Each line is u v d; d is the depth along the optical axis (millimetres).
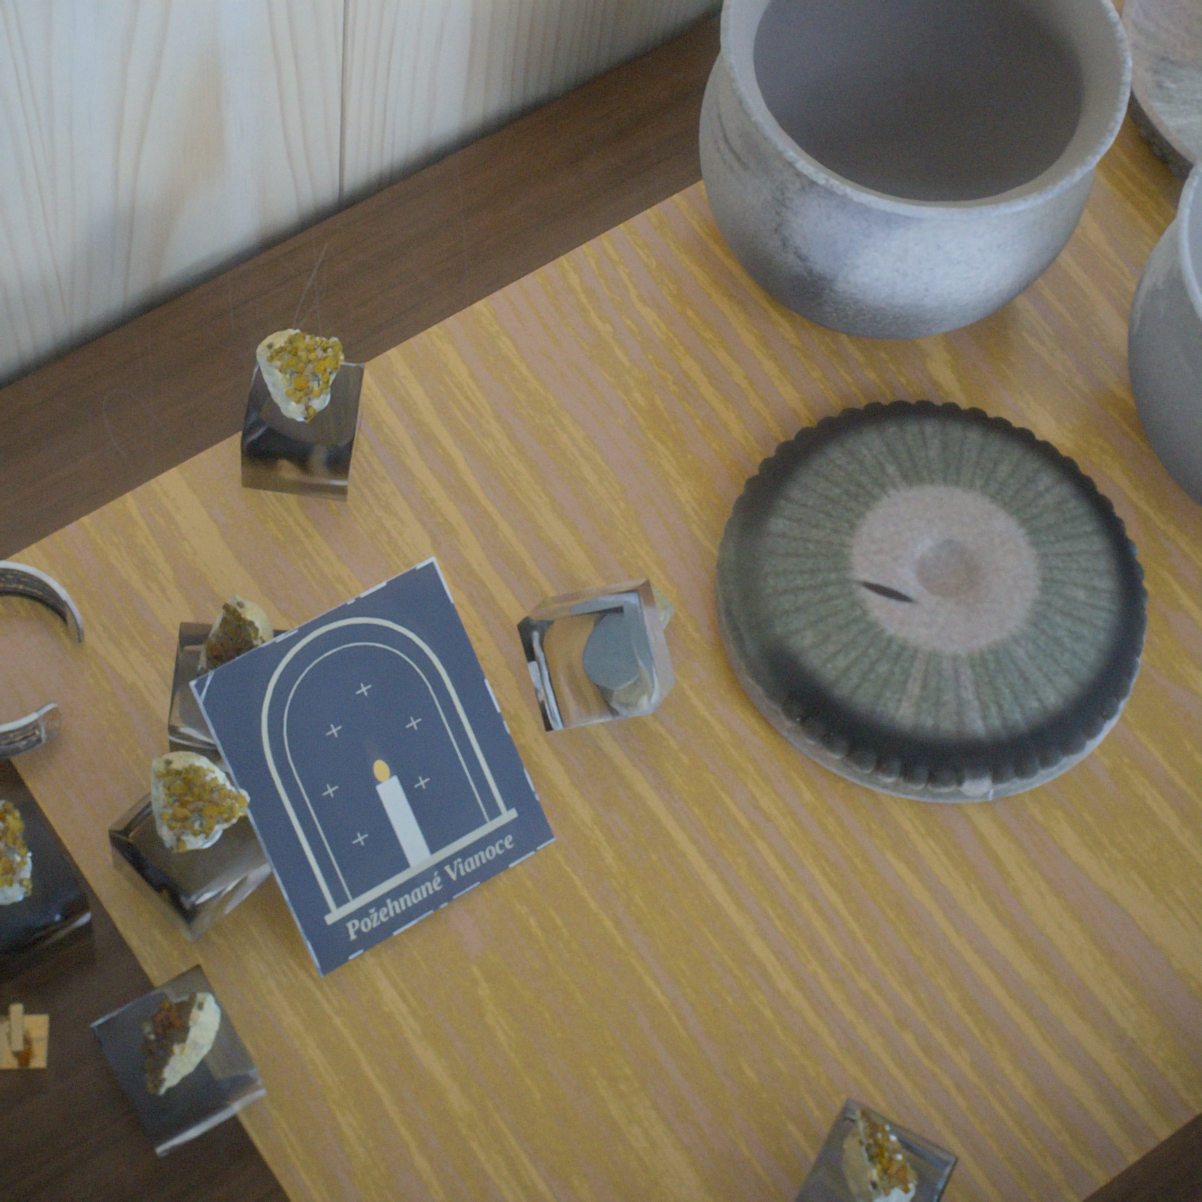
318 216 1135
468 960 960
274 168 1086
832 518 1027
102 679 1005
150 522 1039
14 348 1072
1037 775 993
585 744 1004
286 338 1002
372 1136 926
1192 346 988
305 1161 920
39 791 981
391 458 1060
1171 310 999
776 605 1010
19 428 1058
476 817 970
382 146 1123
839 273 1018
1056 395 1095
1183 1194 937
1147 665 1036
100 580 1025
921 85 1125
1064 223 1029
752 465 1069
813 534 1023
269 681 941
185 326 1087
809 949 970
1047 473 1046
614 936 968
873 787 1000
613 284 1108
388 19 1052
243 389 1074
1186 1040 962
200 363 1079
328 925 943
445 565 1038
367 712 956
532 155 1140
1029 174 1100
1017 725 991
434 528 1046
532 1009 952
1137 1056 958
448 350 1087
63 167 997
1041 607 1012
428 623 968
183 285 1113
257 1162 921
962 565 1023
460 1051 943
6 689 1000
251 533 1039
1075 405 1093
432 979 955
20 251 1023
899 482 1035
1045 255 1033
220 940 957
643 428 1074
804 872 985
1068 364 1103
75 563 1028
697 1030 952
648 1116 936
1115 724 1023
